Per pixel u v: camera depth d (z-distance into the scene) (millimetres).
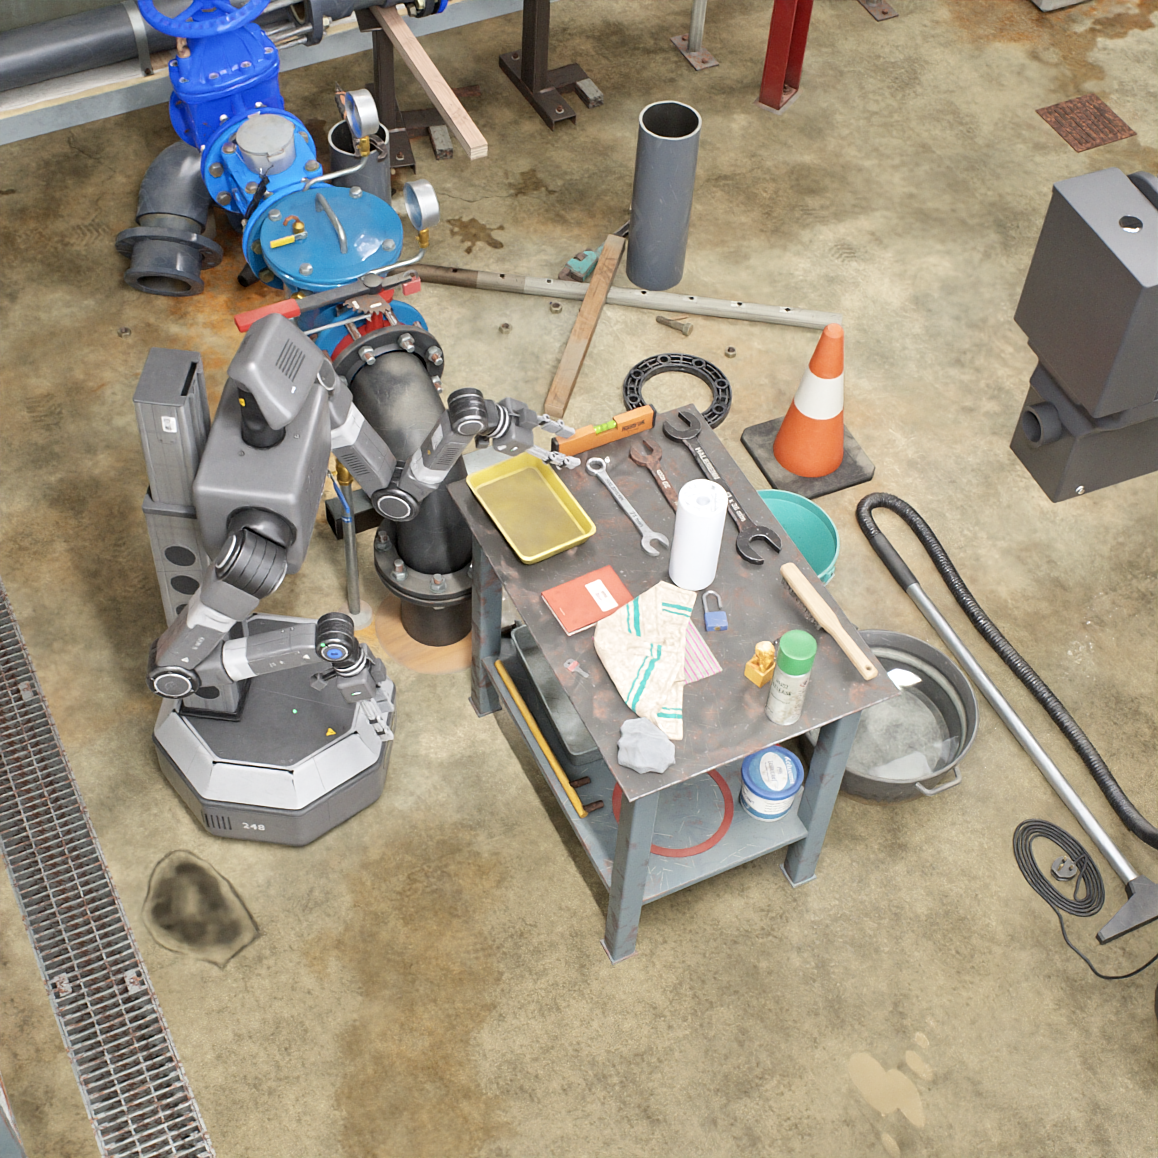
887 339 4979
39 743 4133
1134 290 3972
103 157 5384
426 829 3998
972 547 4529
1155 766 4142
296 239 4024
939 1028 3736
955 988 3792
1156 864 3984
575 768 3845
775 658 3405
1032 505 4619
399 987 3765
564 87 5586
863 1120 3611
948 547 4528
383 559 4090
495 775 4088
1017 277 5147
